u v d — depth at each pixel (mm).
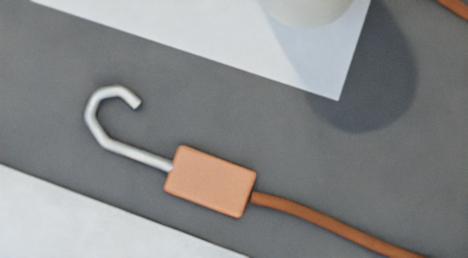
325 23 839
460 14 845
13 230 829
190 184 829
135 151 833
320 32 849
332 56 848
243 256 828
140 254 828
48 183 833
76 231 829
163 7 851
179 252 828
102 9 851
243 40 849
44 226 830
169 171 832
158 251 828
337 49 848
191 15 851
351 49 848
